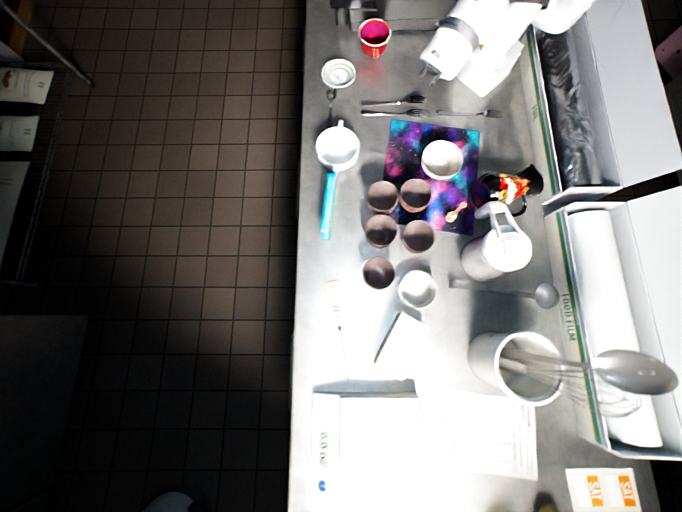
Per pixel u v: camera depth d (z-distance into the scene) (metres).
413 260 0.828
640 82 0.736
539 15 0.705
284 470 1.495
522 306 0.795
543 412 0.737
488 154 0.897
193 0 2.182
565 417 0.734
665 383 0.505
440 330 0.784
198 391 1.583
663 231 0.673
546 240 0.835
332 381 0.760
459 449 0.720
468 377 0.757
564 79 0.841
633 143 0.736
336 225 0.854
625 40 0.773
